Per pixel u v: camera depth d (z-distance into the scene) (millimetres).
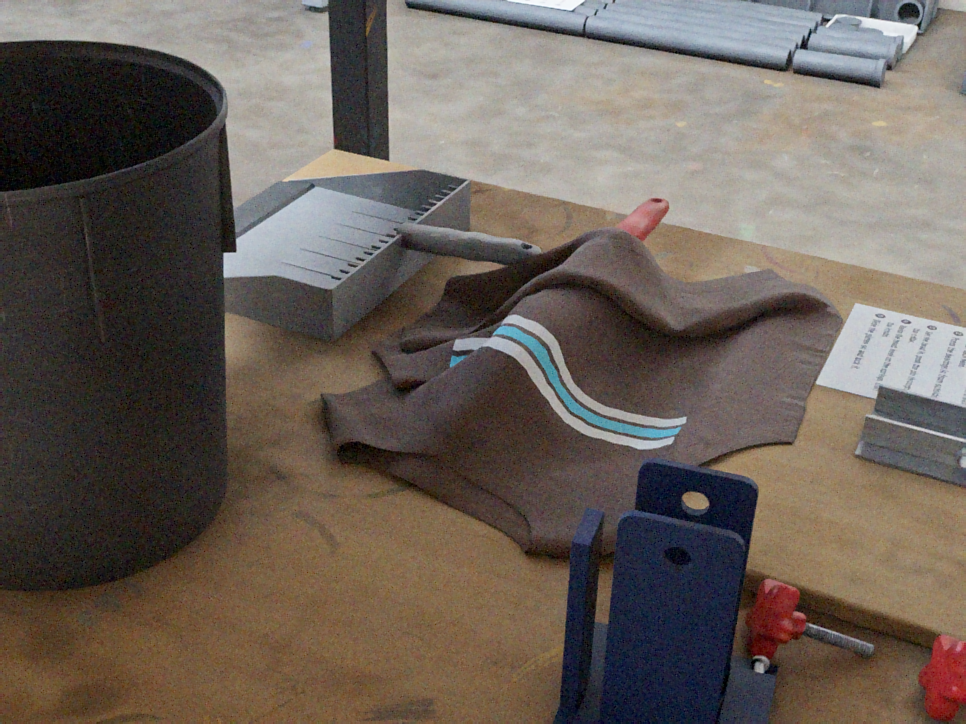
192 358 760
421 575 805
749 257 1186
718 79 2194
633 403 971
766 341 1021
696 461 877
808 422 930
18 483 733
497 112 2040
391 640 756
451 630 764
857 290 1137
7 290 662
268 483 881
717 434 910
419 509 861
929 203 1781
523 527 845
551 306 964
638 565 625
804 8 2534
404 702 715
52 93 838
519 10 2398
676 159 1894
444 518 853
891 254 1646
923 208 1767
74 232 657
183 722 699
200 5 2489
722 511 649
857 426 927
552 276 992
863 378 981
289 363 1013
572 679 691
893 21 2471
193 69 796
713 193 1794
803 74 2226
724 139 1964
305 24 2402
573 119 2021
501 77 2179
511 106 2064
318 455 910
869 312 1069
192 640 752
